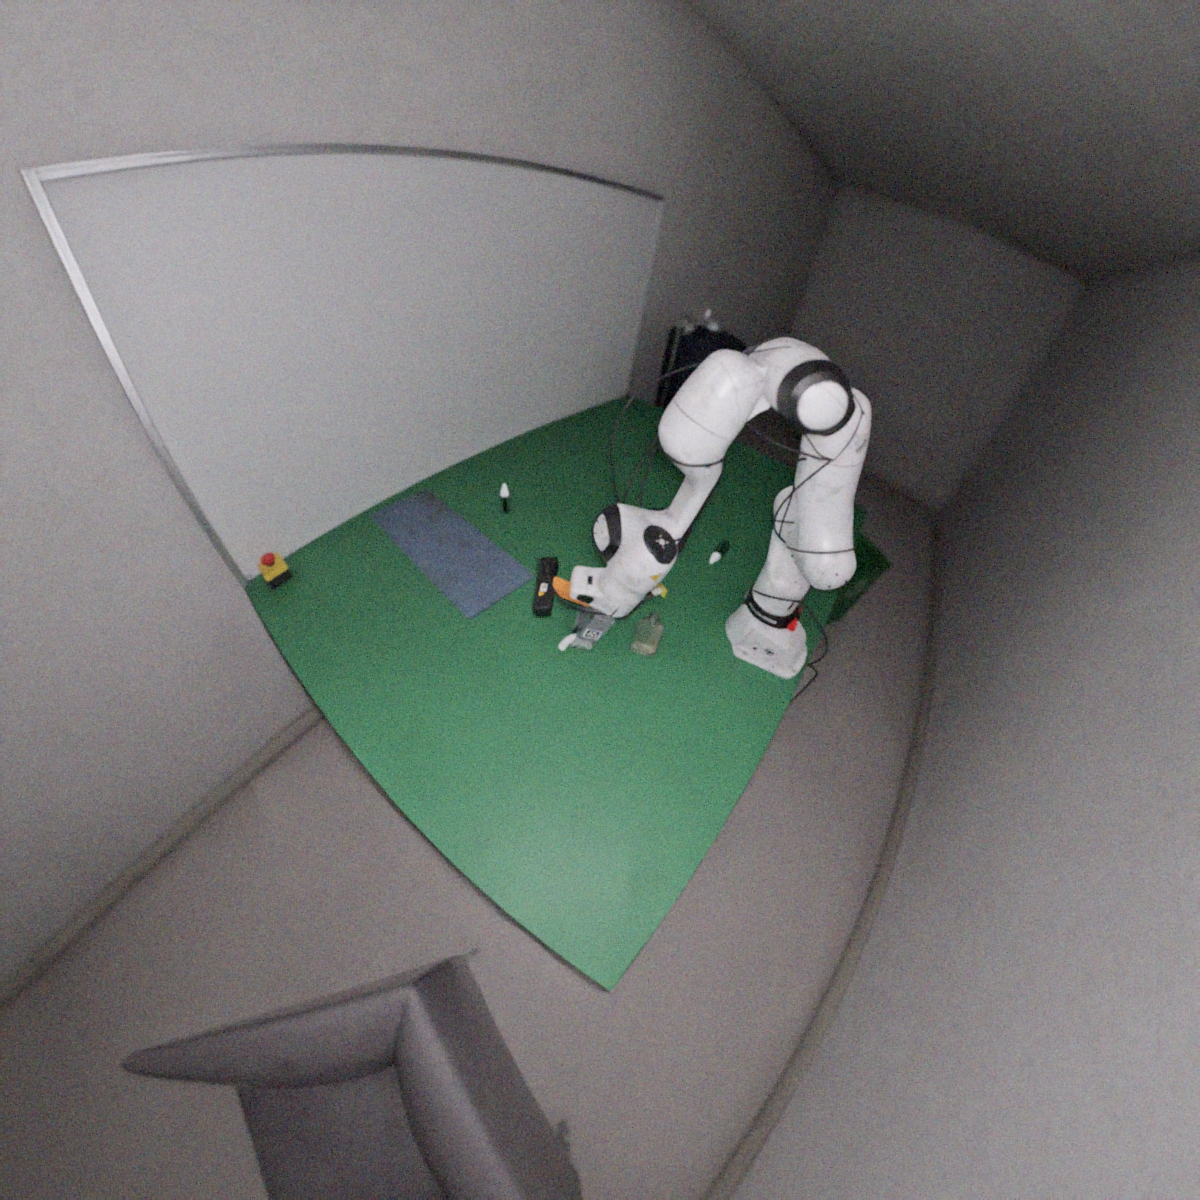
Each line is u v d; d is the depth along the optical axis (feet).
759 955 3.705
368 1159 1.160
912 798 4.839
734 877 4.315
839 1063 2.385
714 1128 2.367
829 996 3.279
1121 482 3.084
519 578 3.294
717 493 4.599
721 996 3.378
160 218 0.968
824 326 10.388
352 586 3.001
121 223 0.831
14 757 1.370
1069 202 2.763
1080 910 1.567
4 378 0.785
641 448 5.048
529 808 2.189
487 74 1.699
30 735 1.481
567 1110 2.426
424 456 3.884
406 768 2.200
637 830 2.194
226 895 3.023
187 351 1.553
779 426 13.496
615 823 2.205
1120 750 1.979
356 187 1.703
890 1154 1.272
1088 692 2.650
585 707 2.667
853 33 1.757
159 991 2.049
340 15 0.847
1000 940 2.040
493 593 3.155
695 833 2.218
